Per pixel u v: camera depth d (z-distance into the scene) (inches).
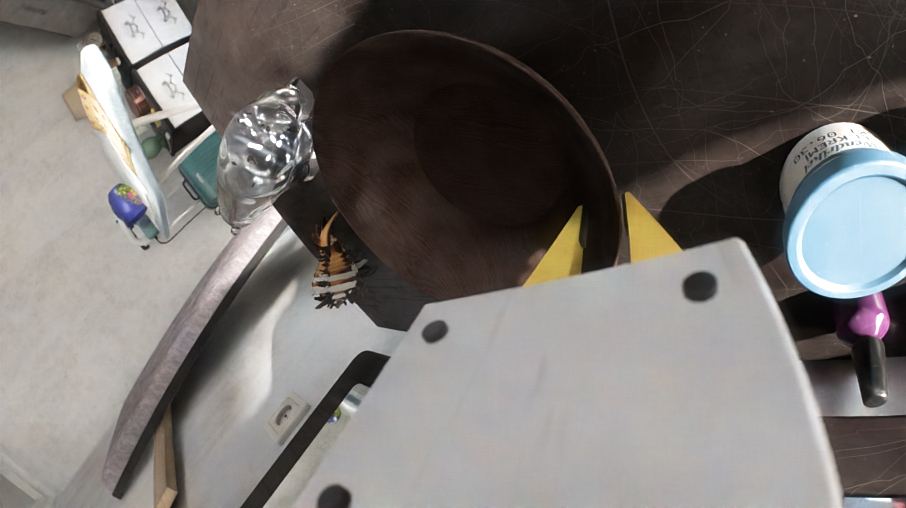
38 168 41.83
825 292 3.64
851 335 3.95
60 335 43.95
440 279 9.77
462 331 2.81
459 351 2.60
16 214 38.15
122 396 52.08
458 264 9.72
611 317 2.09
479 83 6.64
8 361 33.92
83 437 43.20
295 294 38.18
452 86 7.01
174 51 52.69
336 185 8.72
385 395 2.52
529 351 2.23
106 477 20.85
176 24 52.49
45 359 40.51
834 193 2.91
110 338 52.41
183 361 29.71
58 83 43.51
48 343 41.61
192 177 61.52
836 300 4.55
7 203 36.50
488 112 7.04
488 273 9.32
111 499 22.04
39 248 42.11
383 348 19.91
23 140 38.63
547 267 4.92
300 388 21.17
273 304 40.43
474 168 8.33
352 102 7.15
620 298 2.19
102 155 53.14
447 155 8.48
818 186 2.99
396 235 9.81
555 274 4.64
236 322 44.96
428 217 9.79
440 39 4.63
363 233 9.53
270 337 31.94
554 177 7.31
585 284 2.53
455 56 5.61
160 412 26.78
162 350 36.20
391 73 6.51
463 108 7.28
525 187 7.92
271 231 38.76
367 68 6.14
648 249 4.01
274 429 18.09
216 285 33.98
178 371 29.10
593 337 2.03
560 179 7.26
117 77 23.66
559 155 6.87
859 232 2.88
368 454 2.03
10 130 35.99
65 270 46.37
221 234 74.01
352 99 7.06
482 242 9.50
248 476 16.03
